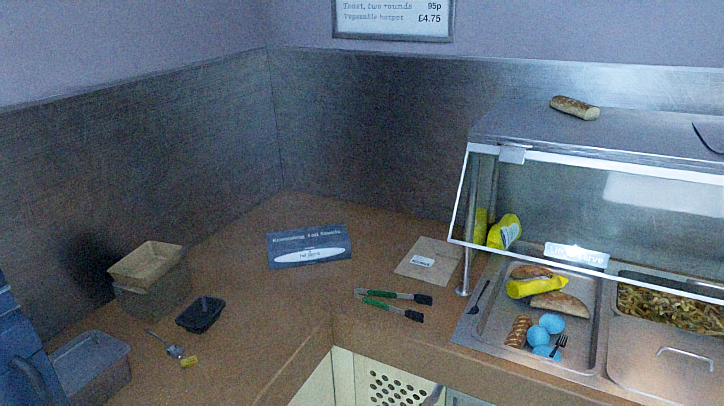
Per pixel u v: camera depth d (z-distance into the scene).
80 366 1.050
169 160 1.526
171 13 1.434
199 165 1.646
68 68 1.194
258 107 1.869
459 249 1.620
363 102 1.747
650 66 1.277
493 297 1.440
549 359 1.158
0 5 1.042
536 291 1.416
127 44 1.325
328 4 1.650
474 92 1.536
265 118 1.921
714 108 1.254
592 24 1.305
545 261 1.055
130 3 1.310
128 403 1.088
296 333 1.278
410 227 1.777
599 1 1.275
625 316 1.289
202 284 1.493
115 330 1.313
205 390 1.114
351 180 1.931
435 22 1.494
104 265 1.387
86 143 1.269
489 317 1.393
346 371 1.512
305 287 1.461
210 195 1.722
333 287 1.457
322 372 1.479
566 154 1.078
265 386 1.119
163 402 1.087
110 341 1.128
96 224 1.339
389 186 1.854
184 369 1.175
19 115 1.112
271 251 1.517
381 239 1.705
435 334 1.258
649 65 1.278
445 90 1.579
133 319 1.352
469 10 1.439
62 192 1.236
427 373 1.273
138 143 1.411
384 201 1.898
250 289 1.461
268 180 2.017
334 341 1.404
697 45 1.217
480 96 1.532
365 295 1.416
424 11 1.495
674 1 1.201
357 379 1.503
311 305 1.382
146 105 1.412
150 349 1.242
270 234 1.615
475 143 1.147
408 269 1.522
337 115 1.827
